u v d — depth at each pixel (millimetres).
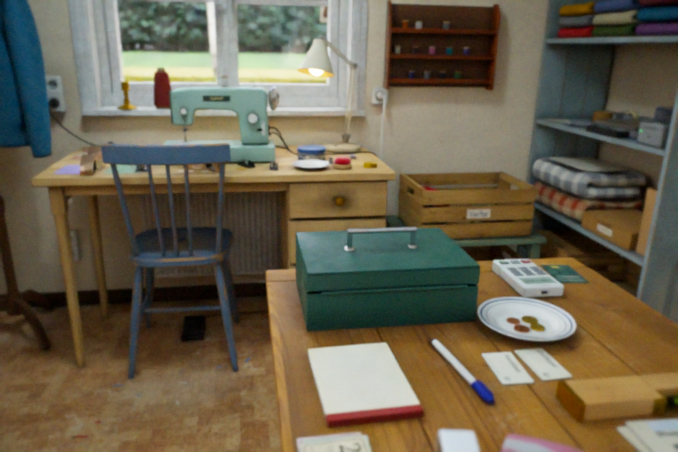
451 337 784
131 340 2020
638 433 587
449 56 2478
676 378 656
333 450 551
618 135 2090
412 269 788
